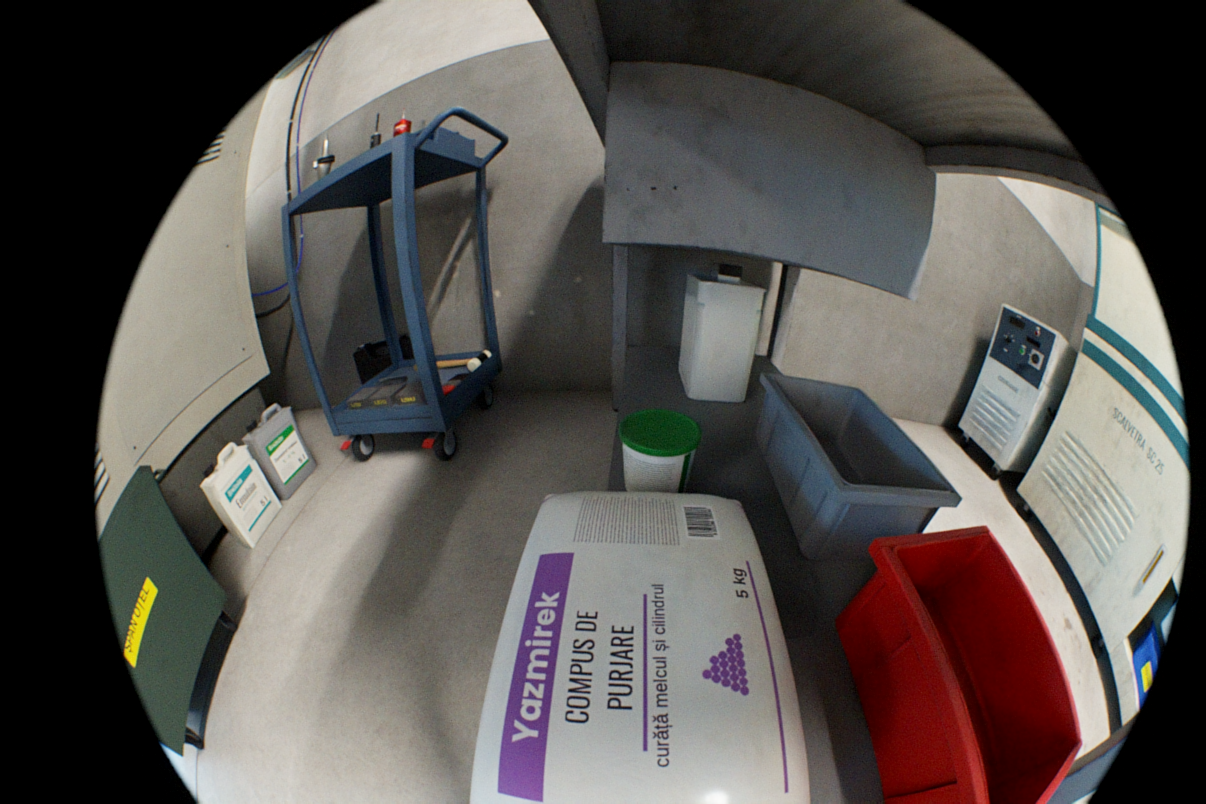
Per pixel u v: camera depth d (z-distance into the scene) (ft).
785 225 1.098
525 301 3.215
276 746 0.635
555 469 2.740
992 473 2.949
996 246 2.007
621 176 0.995
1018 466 2.656
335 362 3.397
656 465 1.261
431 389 2.179
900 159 0.736
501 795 0.401
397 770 0.899
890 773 0.496
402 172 1.118
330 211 1.975
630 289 3.173
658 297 3.228
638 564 0.818
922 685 0.515
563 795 0.408
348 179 1.063
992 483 2.931
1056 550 1.899
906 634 0.618
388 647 1.409
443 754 1.040
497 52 1.113
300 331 1.676
